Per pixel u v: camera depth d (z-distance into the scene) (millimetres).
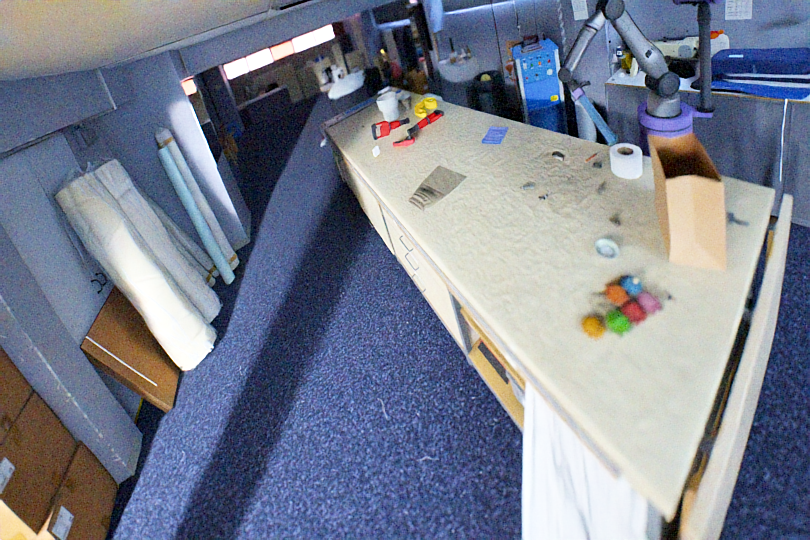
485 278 1274
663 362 811
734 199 1171
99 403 1573
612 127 2627
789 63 1583
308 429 1615
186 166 3051
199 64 3588
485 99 4382
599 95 2830
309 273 2775
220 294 2856
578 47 1689
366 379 1784
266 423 1697
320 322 2256
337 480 1372
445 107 3201
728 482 690
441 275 1424
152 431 1791
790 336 1254
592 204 1430
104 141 2751
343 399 1715
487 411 1460
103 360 1703
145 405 1972
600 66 2733
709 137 2001
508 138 2236
